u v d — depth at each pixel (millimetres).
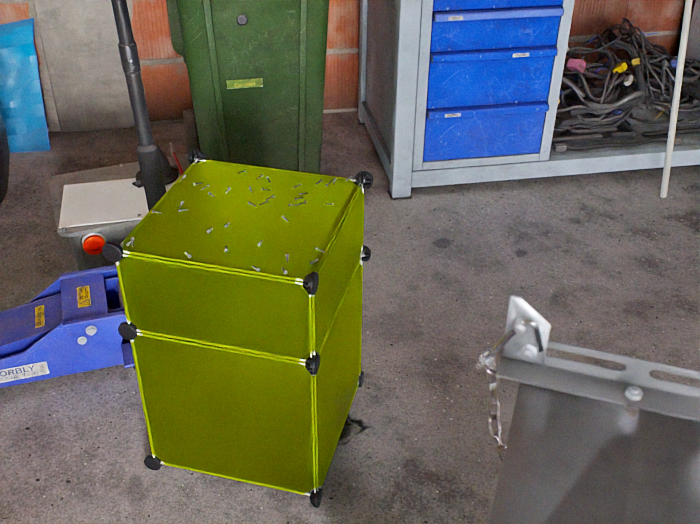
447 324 2193
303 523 1662
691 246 2512
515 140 2694
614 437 855
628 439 852
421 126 2603
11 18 2893
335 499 1712
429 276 2375
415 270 2399
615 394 903
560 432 860
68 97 3067
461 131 2641
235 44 2317
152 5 2950
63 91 3051
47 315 1974
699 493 795
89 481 1748
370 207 2694
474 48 2486
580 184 2830
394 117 2585
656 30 3346
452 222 2620
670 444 847
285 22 2308
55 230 2568
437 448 1830
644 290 2324
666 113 3064
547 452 837
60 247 2489
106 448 1825
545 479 808
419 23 2406
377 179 2851
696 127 2982
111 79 3056
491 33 2468
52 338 1907
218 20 2266
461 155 2691
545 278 2369
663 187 2739
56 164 2930
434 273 2387
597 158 2783
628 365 907
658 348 2116
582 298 2291
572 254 2473
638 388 897
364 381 2008
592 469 819
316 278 1374
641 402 893
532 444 846
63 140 3089
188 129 2791
